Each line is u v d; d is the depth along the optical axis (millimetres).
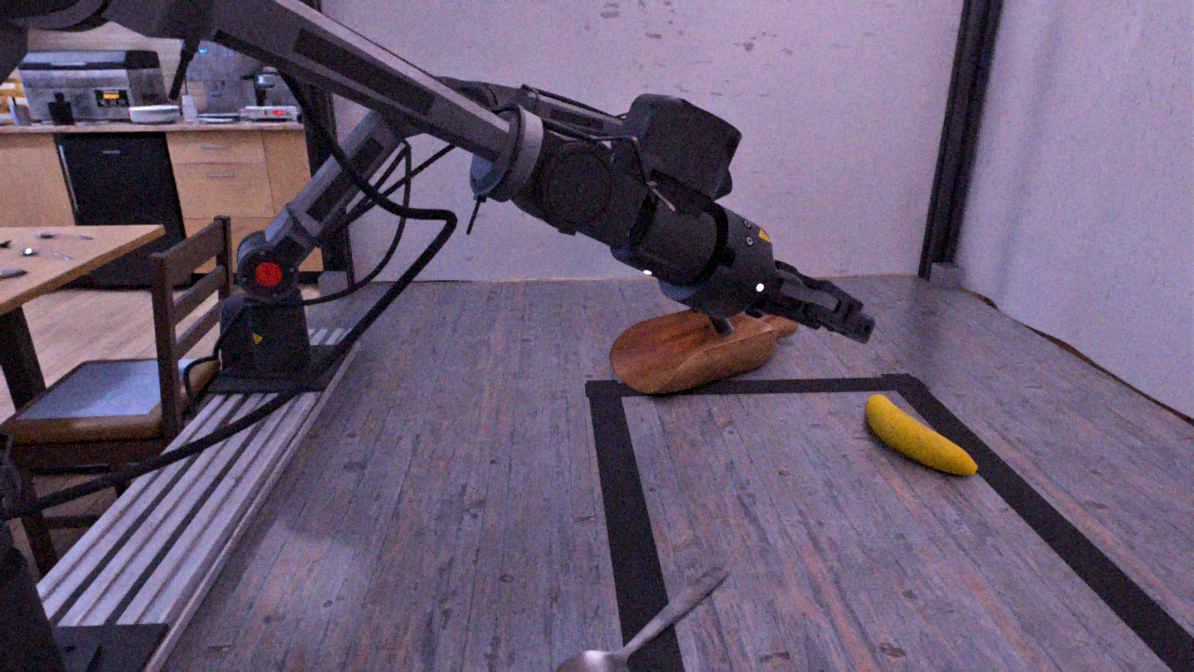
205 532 586
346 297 1217
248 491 633
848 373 935
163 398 1711
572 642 512
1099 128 952
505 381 912
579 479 705
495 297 1217
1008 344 1026
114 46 4321
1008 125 1142
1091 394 878
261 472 662
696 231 489
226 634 518
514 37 1162
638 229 485
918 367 952
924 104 1235
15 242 2158
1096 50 946
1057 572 579
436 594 557
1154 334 865
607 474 713
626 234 467
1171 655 498
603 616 535
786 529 632
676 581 570
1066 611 539
